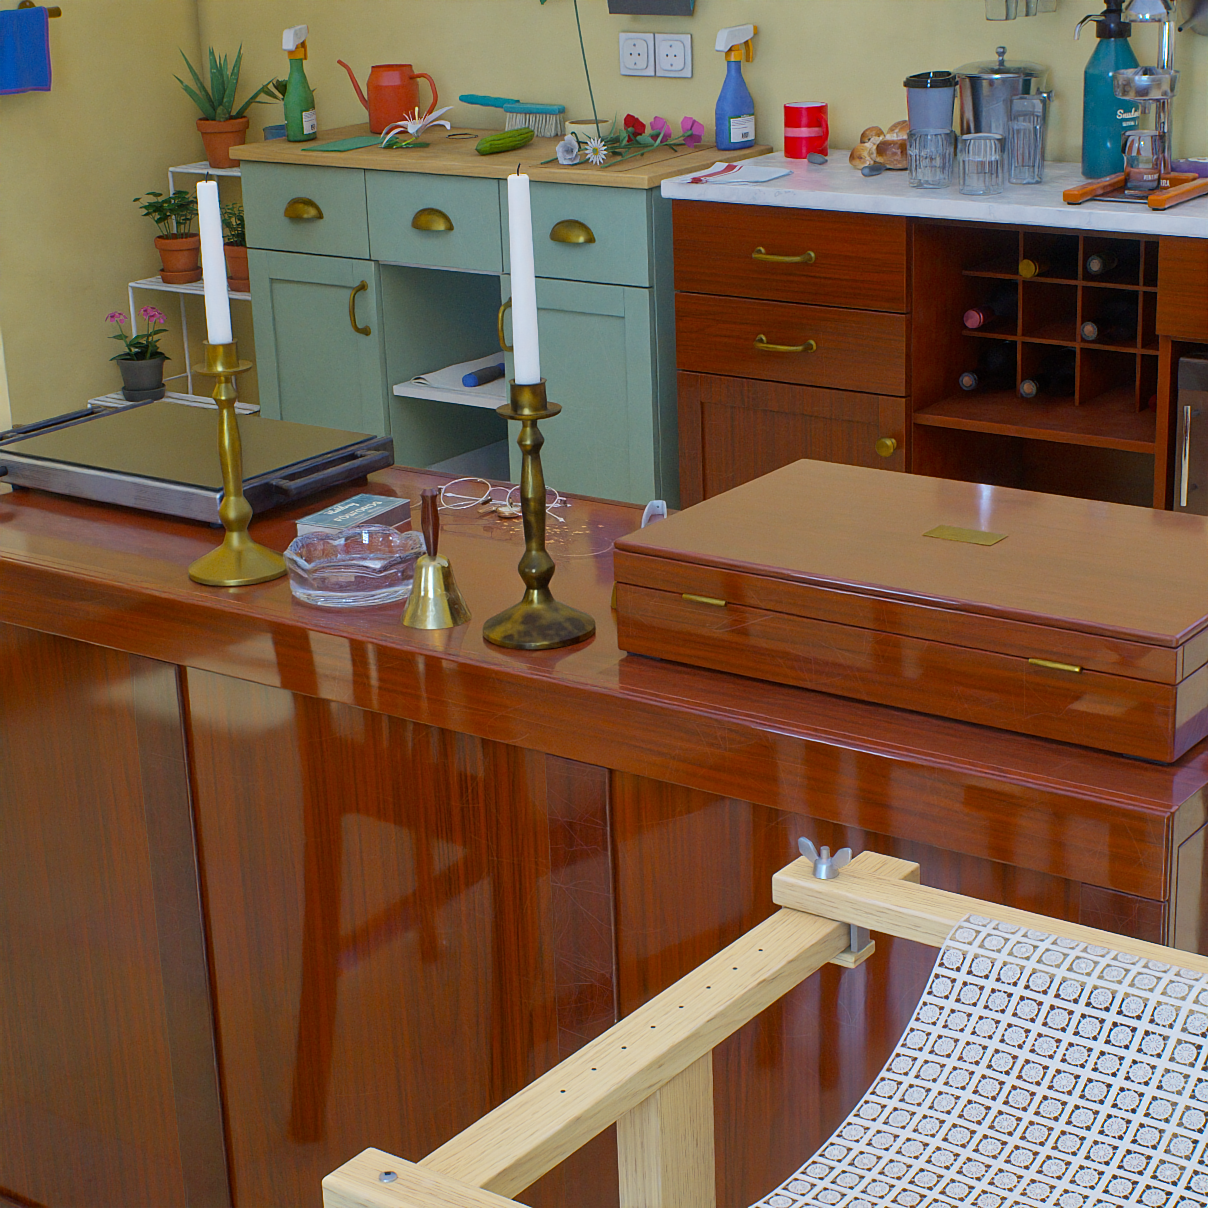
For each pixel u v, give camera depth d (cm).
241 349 555.9
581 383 447.2
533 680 191.2
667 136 458.0
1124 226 368.8
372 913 211.1
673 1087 143.9
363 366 477.4
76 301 519.3
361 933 212.7
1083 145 401.1
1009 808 168.0
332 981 216.8
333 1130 222.4
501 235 448.2
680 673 190.6
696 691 186.6
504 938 202.3
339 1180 124.9
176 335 544.9
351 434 250.5
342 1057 218.8
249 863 219.0
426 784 202.7
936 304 405.3
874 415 406.5
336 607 209.6
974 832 170.3
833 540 189.8
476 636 200.9
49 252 511.1
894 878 157.6
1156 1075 138.2
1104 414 398.9
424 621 203.2
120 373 532.9
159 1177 240.5
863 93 442.3
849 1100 184.9
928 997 147.3
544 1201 208.3
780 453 420.9
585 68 452.7
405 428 483.8
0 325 503.5
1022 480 442.7
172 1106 236.0
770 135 456.4
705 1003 146.6
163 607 215.1
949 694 177.4
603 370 443.3
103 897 233.2
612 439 446.5
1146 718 168.2
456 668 195.8
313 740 209.4
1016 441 438.5
